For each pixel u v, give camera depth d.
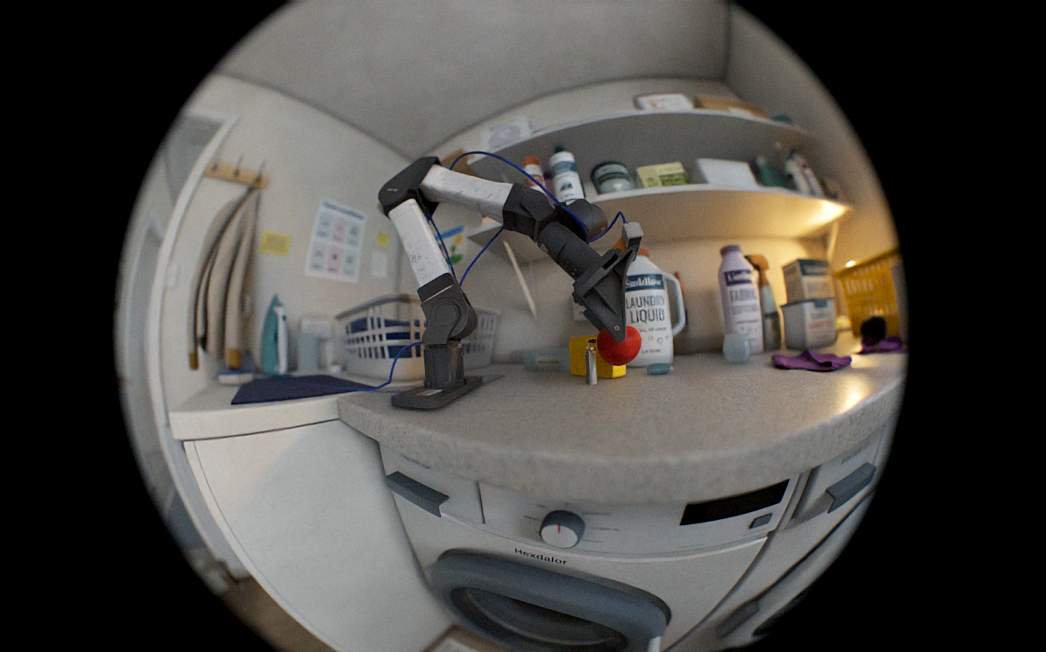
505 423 0.195
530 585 0.151
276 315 0.469
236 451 0.108
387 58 0.401
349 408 0.253
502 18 0.296
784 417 0.071
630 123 0.406
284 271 0.603
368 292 1.018
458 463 0.159
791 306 0.234
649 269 0.436
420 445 0.180
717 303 0.524
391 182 0.317
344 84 0.446
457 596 0.217
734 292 0.349
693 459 0.087
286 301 0.619
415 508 0.288
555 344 0.779
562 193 0.501
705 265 0.541
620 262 0.261
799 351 0.206
